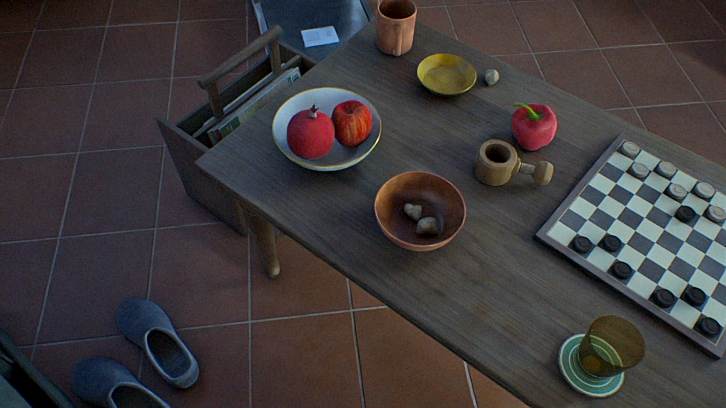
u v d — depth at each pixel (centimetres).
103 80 175.8
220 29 192.1
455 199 89.5
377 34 115.1
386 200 90.9
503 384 77.8
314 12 185.2
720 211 92.5
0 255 138.2
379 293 84.8
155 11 197.1
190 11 197.5
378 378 122.3
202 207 148.0
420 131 104.5
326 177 97.5
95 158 157.0
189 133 136.3
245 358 124.2
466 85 111.3
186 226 144.6
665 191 95.8
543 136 97.8
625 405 75.6
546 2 205.5
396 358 125.1
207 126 124.4
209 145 127.8
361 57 116.5
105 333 127.0
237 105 128.6
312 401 119.1
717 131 168.8
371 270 86.9
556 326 82.1
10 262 137.1
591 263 87.1
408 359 125.0
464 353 79.5
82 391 114.9
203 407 117.8
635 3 206.5
